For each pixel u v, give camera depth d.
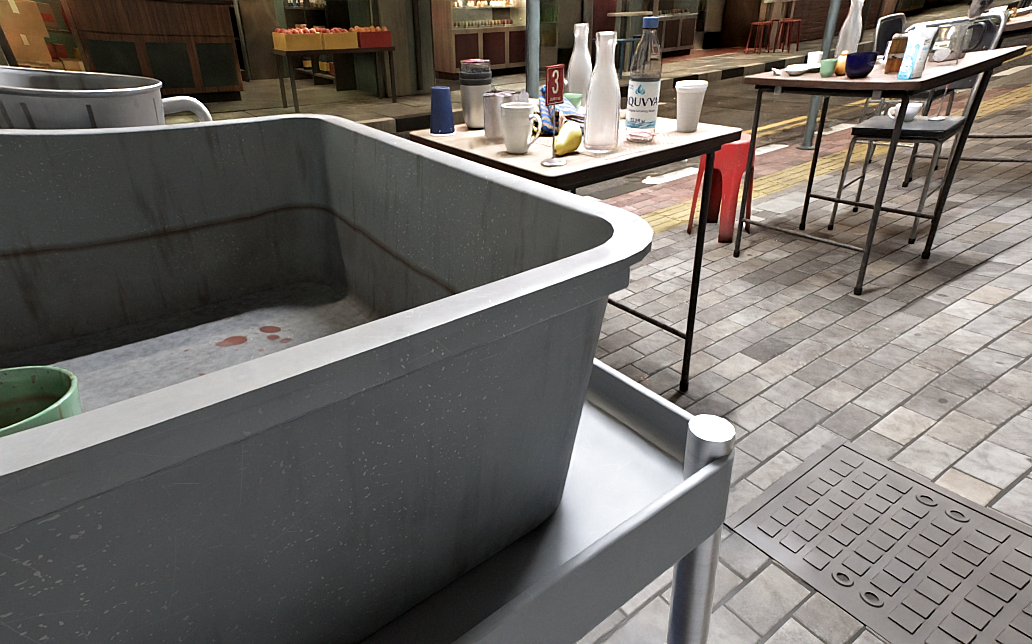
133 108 0.562
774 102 7.810
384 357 0.193
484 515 0.285
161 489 0.180
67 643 0.183
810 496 1.735
